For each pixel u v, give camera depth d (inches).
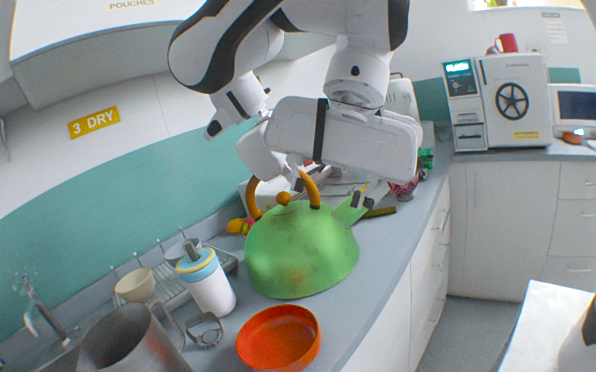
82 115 19.15
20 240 13.56
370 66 10.45
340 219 17.75
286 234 16.65
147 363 6.99
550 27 21.86
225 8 7.01
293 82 43.67
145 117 25.09
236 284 19.79
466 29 38.40
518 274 32.47
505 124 26.92
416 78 53.43
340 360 10.73
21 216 13.85
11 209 12.86
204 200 31.47
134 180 24.48
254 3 6.65
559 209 23.68
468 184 35.40
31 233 14.78
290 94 43.14
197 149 30.50
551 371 6.34
